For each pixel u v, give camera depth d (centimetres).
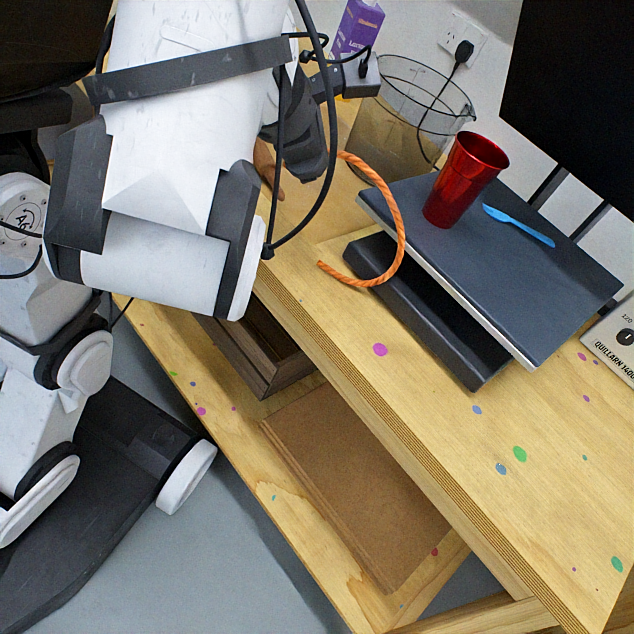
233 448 121.5
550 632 108.0
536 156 114.8
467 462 67.5
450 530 128.5
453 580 143.7
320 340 74.9
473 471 66.9
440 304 79.3
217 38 24.3
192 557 123.2
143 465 115.1
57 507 104.5
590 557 64.9
